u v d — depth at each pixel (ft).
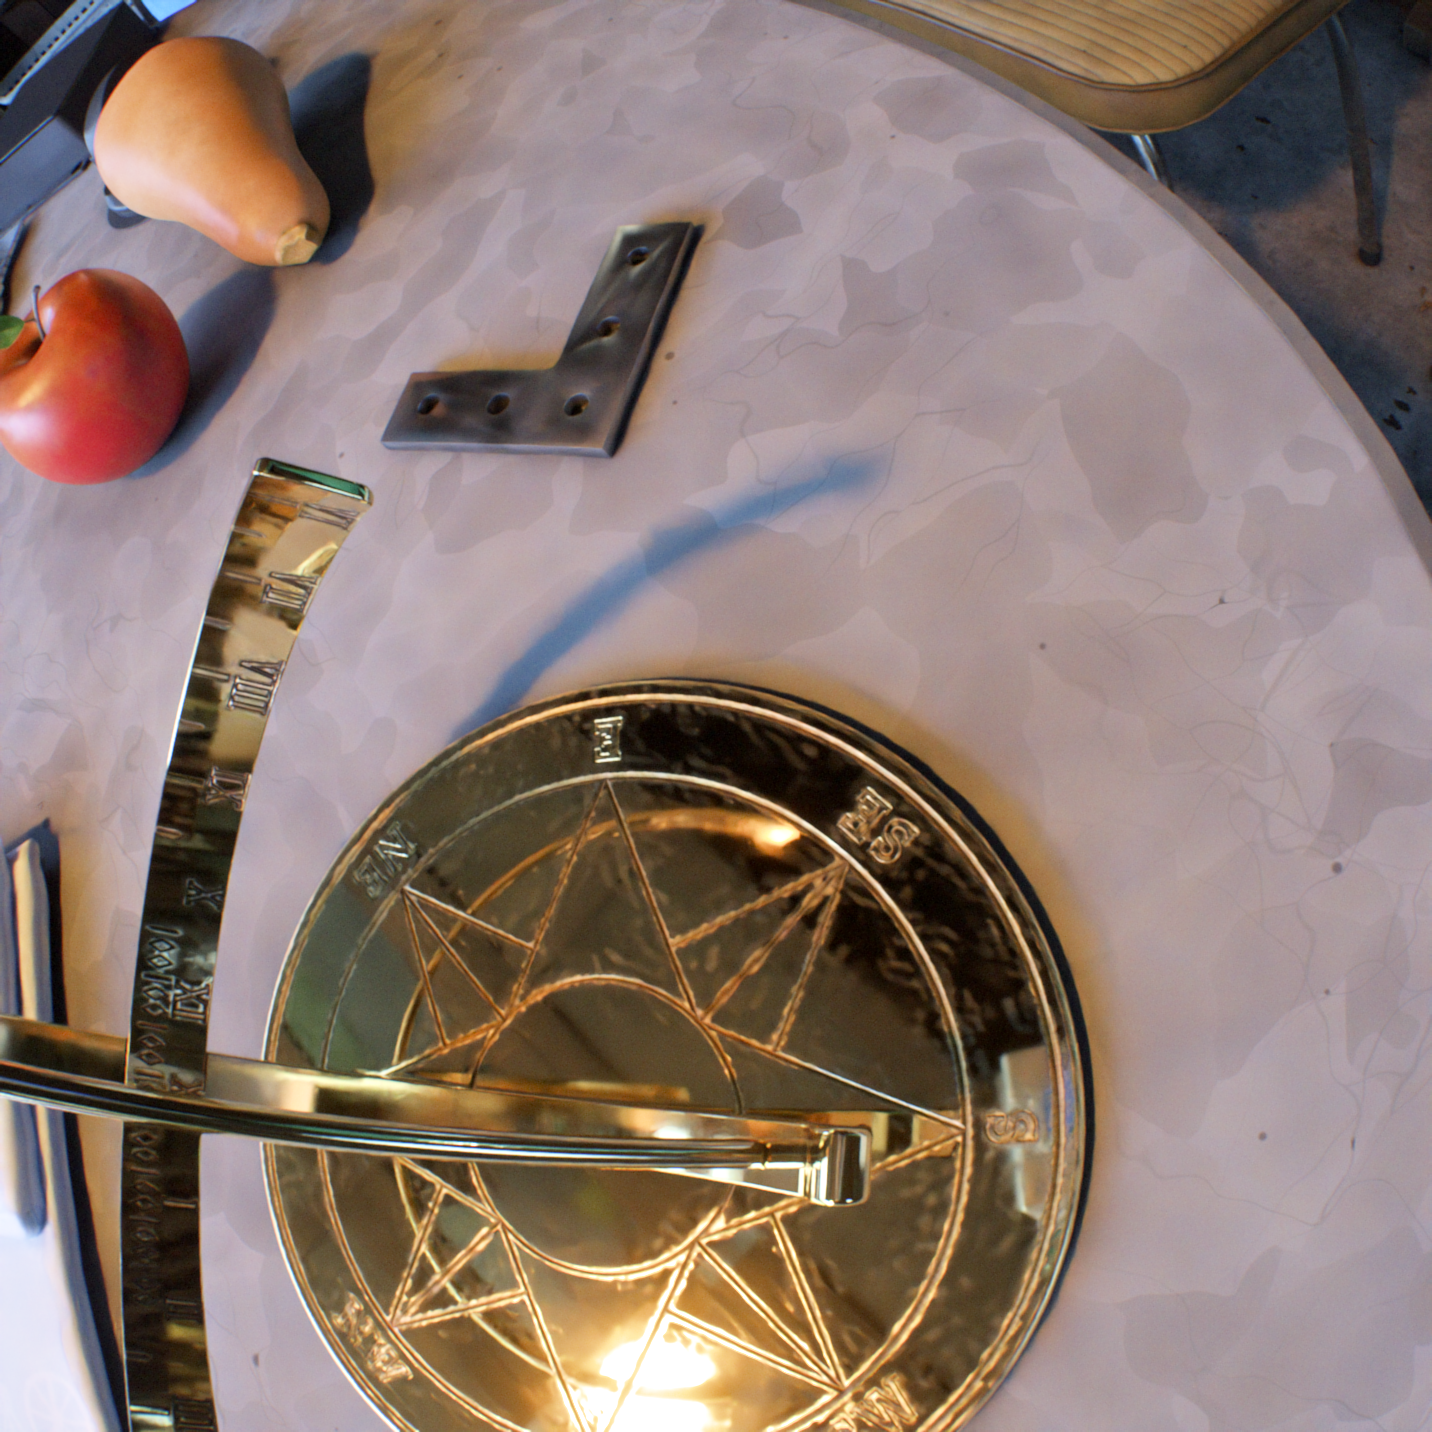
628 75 0.822
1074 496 0.549
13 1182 0.617
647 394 0.681
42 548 0.937
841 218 0.673
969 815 0.518
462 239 0.818
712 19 0.813
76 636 0.857
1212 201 3.325
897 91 0.699
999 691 0.532
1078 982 0.471
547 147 0.823
